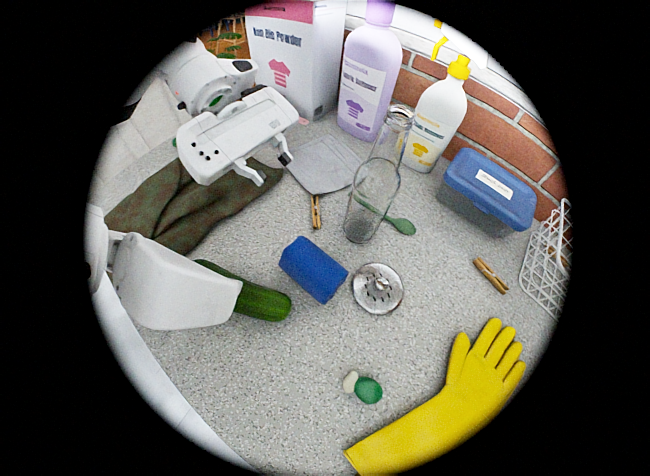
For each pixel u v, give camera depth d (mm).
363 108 408
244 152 295
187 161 255
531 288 328
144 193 342
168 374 243
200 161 260
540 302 312
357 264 332
